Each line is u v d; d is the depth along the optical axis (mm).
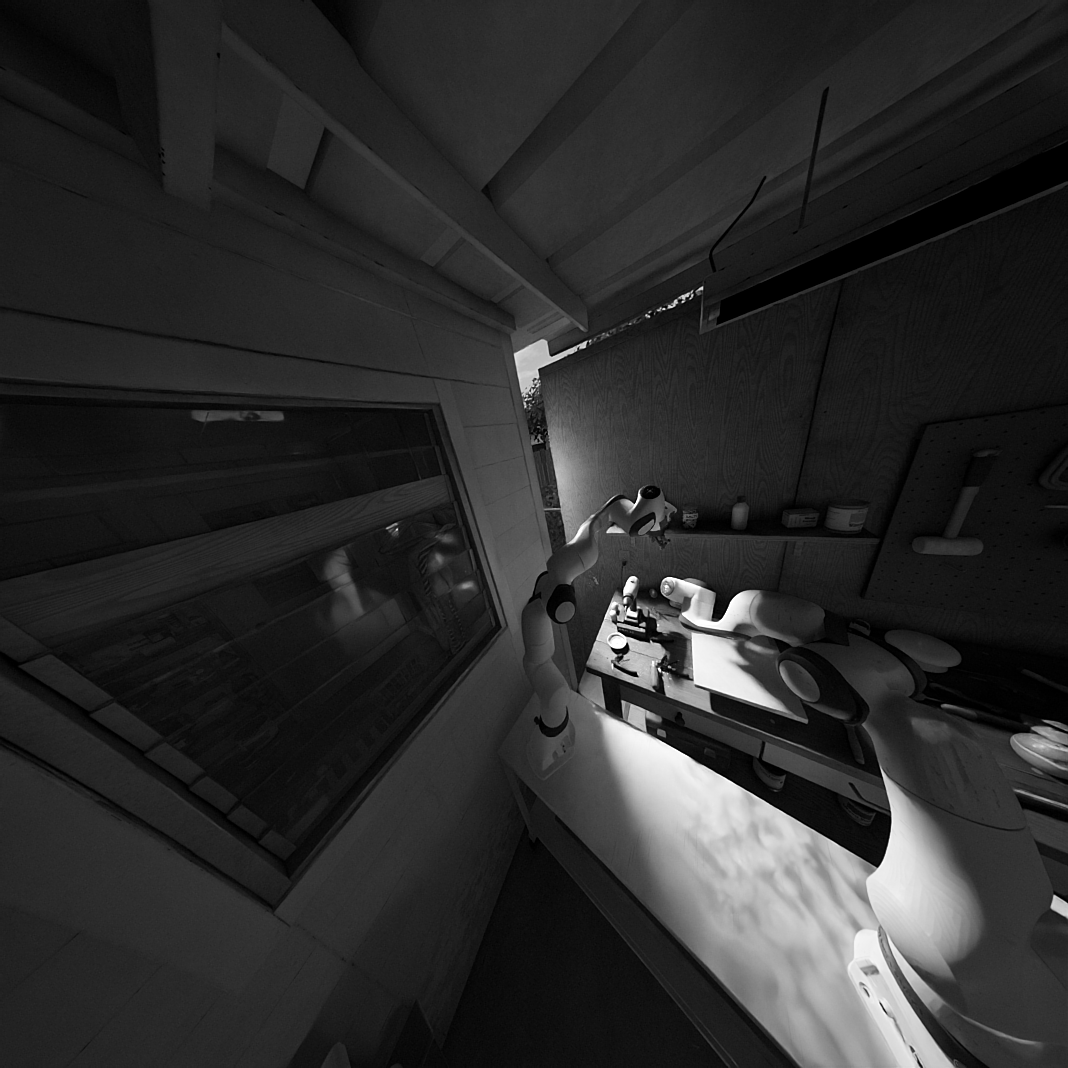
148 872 397
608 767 870
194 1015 446
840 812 1038
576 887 1107
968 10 472
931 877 372
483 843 1039
